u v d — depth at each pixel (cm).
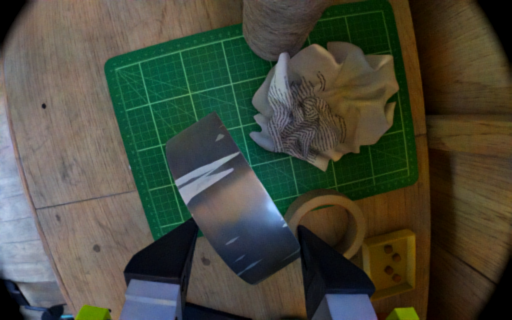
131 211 30.1
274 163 29.4
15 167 116.2
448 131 26.3
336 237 31.6
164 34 27.0
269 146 25.5
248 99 28.1
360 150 29.5
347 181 30.1
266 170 29.5
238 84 27.8
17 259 124.6
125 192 29.9
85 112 28.0
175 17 26.7
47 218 29.9
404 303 33.8
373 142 28.5
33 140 28.2
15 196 118.6
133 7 26.3
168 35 27.0
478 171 27.3
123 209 30.0
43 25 26.0
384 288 32.7
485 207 26.8
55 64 26.9
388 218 31.5
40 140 28.3
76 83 27.4
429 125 29.3
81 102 27.8
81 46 26.8
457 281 32.9
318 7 14.5
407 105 28.9
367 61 26.1
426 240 32.3
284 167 29.5
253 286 32.3
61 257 30.8
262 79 27.8
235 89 27.9
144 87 27.5
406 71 28.6
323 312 10.9
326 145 26.9
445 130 26.7
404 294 33.5
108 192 29.6
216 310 32.5
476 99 25.7
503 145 19.1
